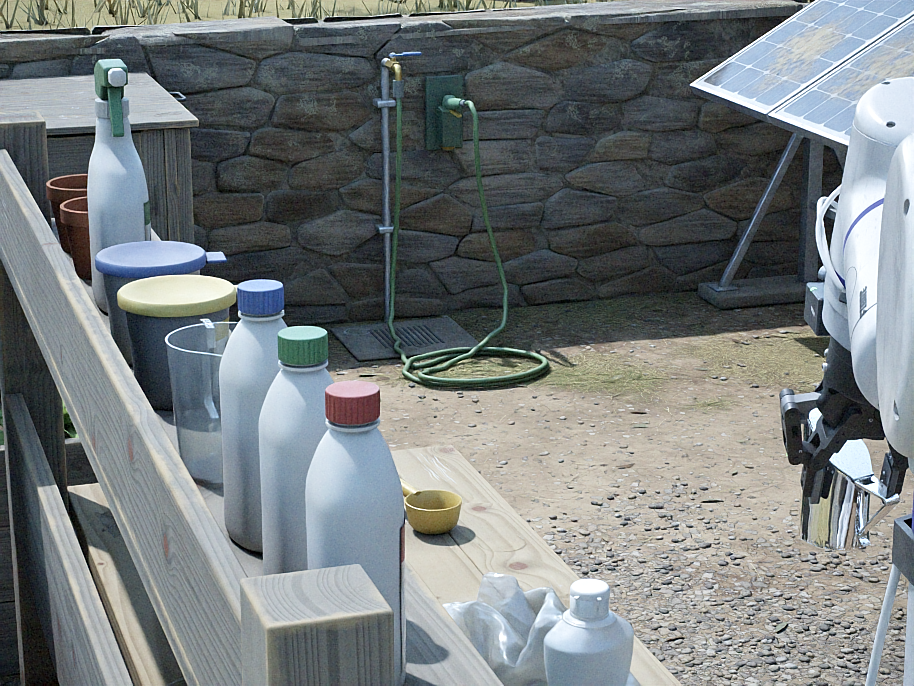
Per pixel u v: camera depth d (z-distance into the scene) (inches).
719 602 174.50
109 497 65.80
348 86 249.66
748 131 267.93
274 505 54.83
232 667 46.99
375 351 244.15
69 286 72.95
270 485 54.87
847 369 60.76
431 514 98.35
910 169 30.99
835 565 182.19
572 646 66.25
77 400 71.97
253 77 246.38
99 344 66.01
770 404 226.32
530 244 263.41
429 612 56.16
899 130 55.37
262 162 248.85
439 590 93.04
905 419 31.02
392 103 249.01
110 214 83.30
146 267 76.17
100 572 95.14
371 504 49.21
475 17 257.82
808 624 170.58
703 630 169.40
